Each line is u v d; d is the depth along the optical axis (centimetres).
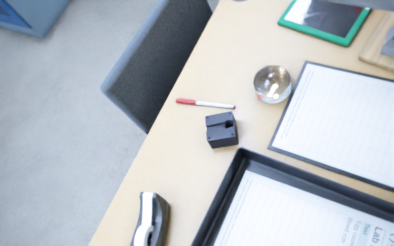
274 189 67.7
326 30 79.4
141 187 76.4
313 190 65.7
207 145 76.4
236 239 65.5
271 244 63.5
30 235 164.5
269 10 88.2
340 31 78.3
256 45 84.5
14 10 203.7
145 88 91.7
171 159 77.3
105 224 74.9
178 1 92.2
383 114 68.4
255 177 69.7
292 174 67.5
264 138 73.4
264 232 64.7
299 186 66.8
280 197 66.7
